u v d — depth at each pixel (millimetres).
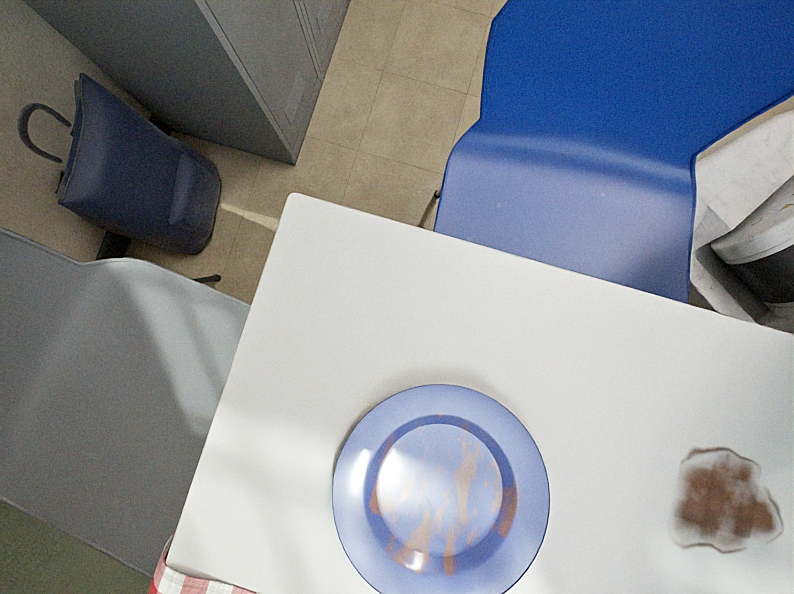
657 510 295
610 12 407
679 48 434
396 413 290
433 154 1091
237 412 303
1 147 705
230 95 782
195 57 680
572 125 570
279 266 316
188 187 886
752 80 443
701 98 485
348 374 306
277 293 313
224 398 304
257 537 293
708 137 526
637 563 291
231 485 297
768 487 297
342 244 318
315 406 304
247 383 305
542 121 568
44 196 808
